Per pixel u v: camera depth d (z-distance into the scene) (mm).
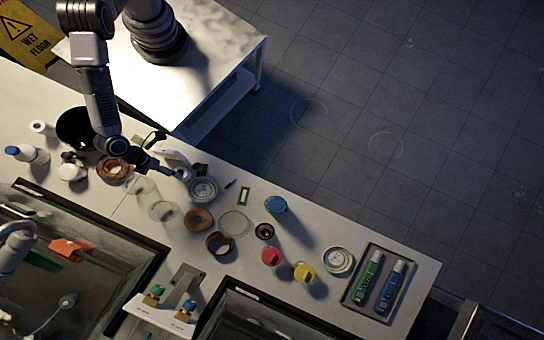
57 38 1671
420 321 1494
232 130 1779
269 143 1781
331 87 1855
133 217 944
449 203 1795
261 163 1762
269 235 906
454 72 1919
